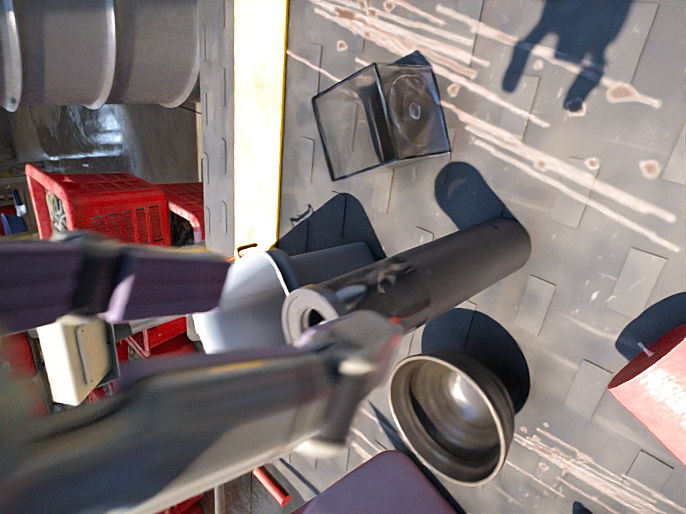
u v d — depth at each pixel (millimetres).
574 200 338
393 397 430
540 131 344
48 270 76
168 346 2774
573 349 368
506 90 354
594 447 376
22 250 70
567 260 354
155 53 1386
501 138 366
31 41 1162
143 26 1317
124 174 1668
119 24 1269
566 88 324
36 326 79
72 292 86
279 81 532
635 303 326
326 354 68
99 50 1280
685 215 293
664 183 297
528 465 426
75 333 1104
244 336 560
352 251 477
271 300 595
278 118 550
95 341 1171
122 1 1254
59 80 1287
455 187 408
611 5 293
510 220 373
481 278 318
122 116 2764
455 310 440
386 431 562
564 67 322
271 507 2641
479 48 361
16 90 1240
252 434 52
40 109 4018
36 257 73
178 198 1690
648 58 287
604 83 306
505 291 398
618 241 325
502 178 375
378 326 100
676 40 275
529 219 367
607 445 368
